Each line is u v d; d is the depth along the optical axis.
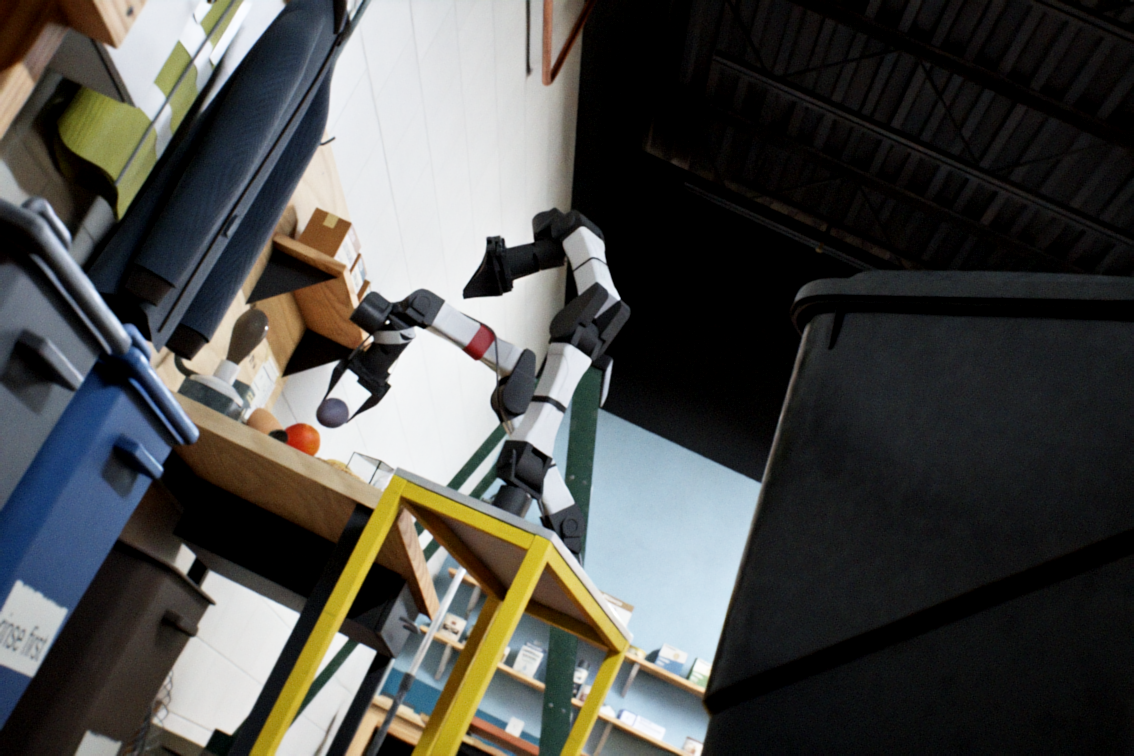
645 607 9.691
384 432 6.391
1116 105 7.765
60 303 1.448
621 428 9.979
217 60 2.938
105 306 1.520
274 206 3.365
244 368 4.209
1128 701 1.625
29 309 1.395
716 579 9.754
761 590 1.923
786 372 10.118
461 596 9.664
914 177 9.321
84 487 1.709
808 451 1.971
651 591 9.718
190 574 4.429
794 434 1.997
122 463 1.782
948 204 9.429
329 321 4.432
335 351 4.593
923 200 9.411
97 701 2.091
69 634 2.072
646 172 10.437
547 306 9.217
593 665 9.588
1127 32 6.354
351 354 3.538
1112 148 8.100
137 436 1.787
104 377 1.666
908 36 7.985
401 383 6.295
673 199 10.395
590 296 3.300
